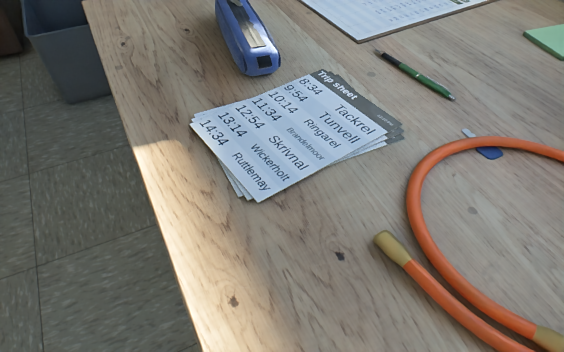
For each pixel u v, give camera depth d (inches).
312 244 16.93
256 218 17.87
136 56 27.13
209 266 16.24
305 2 32.40
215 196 18.74
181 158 20.46
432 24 30.06
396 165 20.07
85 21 68.43
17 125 57.44
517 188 19.01
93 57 56.86
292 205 18.36
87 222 45.77
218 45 28.08
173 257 16.53
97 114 59.08
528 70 25.82
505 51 27.41
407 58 26.84
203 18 30.84
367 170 19.84
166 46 28.01
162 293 39.84
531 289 15.51
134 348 36.23
